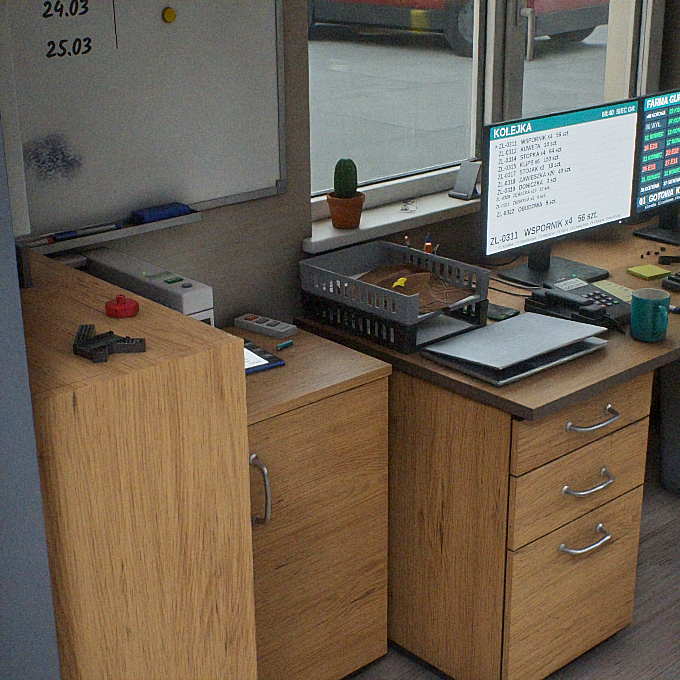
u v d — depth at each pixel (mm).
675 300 2857
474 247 3199
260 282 2741
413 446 2594
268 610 2424
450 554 2589
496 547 2476
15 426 1077
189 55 2449
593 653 2813
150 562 1320
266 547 2375
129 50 2355
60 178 2327
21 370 1066
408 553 2694
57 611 1253
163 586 1341
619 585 2759
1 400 1061
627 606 2807
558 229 2972
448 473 2531
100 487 1249
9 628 1128
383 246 2883
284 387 2364
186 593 1366
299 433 2355
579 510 2567
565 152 2913
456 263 2722
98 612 1289
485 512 2475
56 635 1167
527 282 2960
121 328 1362
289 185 2725
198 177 2540
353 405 2436
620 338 2625
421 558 2665
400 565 2726
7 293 1038
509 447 2379
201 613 1389
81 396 1205
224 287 2676
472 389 2389
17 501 1098
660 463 3720
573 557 2599
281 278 2780
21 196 1189
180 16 2412
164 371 1266
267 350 2552
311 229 2802
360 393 2440
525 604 2522
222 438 1343
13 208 1187
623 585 2771
